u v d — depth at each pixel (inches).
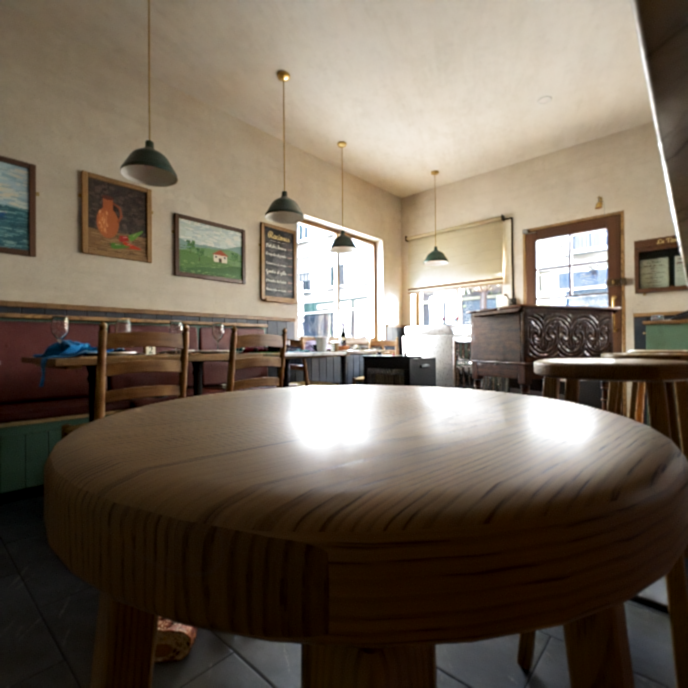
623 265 152.89
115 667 9.63
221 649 40.96
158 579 4.26
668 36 13.72
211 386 131.92
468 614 3.85
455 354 132.12
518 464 5.36
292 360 160.07
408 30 103.54
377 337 209.72
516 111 139.87
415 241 213.60
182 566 4.13
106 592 4.63
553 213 169.27
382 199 207.98
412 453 6.11
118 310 111.76
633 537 4.48
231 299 140.02
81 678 37.51
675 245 140.17
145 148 86.80
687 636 30.17
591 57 113.87
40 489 84.35
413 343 146.07
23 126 97.25
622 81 124.40
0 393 90.40
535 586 4.00
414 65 116.48
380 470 5.18
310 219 172.99
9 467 79.39
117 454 5.98
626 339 152.27
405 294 218.90
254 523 4.02
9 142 95.23
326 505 4.16
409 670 4.19
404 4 95.64
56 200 102.09
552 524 4.09
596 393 119.88
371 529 3.88
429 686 4.40
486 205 188.62
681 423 60.27
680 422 60.36
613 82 124.83
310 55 112.11
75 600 49.13
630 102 135.25
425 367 115.27
